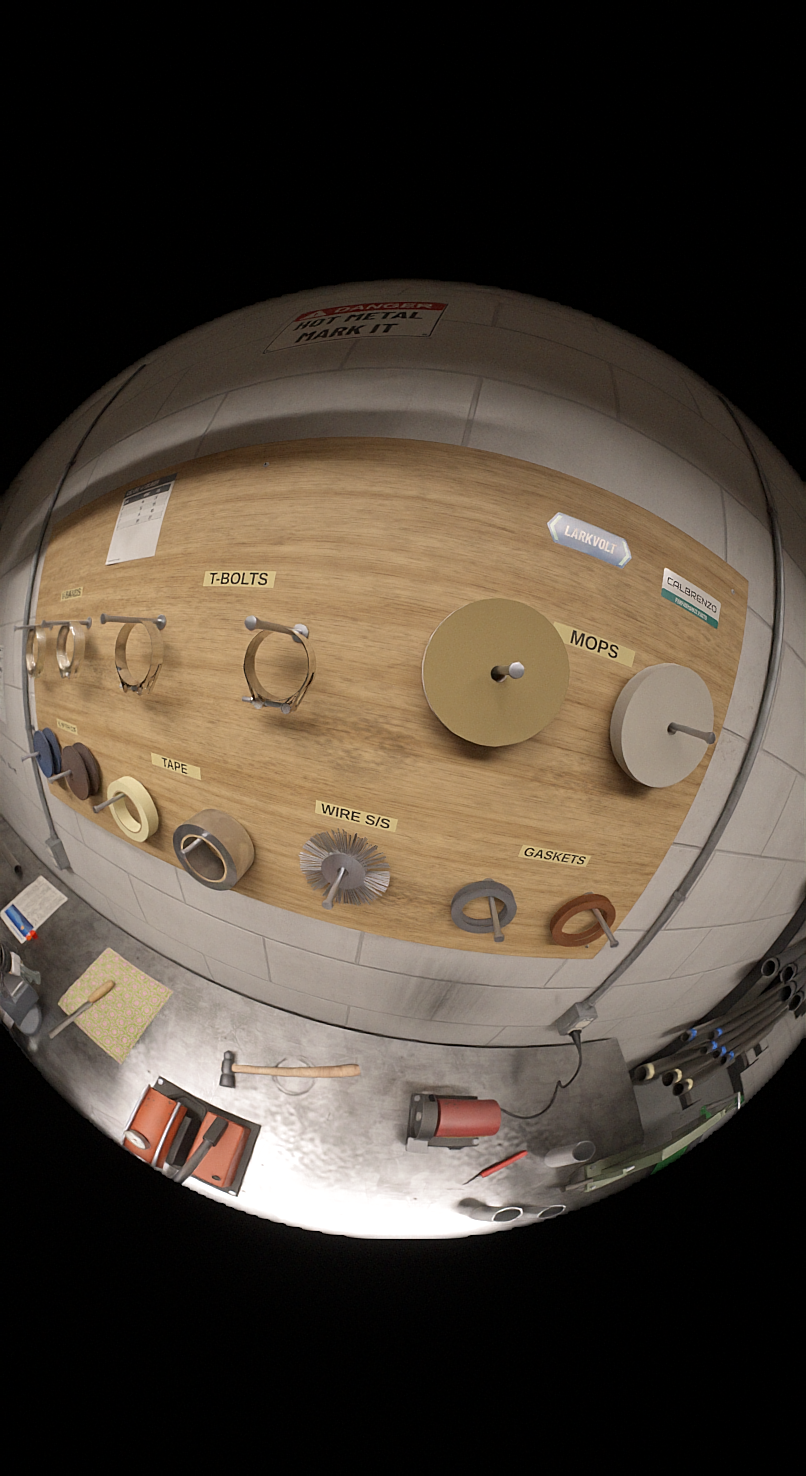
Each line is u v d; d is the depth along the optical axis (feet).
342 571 0.933
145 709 1.173
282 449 0.769
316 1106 1.236
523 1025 1.846
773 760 1.002
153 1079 0.909
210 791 1.272
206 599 0.992
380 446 0.759
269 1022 1.813
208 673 1.091
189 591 0.983
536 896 1.288
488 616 0.830
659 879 1.294
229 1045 1.495
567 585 0.876
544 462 0.772
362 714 1.091
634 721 0.877
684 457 0.598
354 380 0.671
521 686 0.886
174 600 0.998
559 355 0.470
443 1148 1.009
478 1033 1.919
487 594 0.919
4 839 1.827
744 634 0.850
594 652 0.937
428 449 0.753
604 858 1.195
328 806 1.226
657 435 0.588
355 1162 0.835
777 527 0.511
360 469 0.798
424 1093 1.478
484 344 0.512
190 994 1.771
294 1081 1.390
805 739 0.913
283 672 1.066
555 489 0.759
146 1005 1.468
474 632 0.850
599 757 1.056
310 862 1.220
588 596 0.878
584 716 1.014
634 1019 1.849
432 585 0.927
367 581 0.939
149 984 1.660
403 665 1.023
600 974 1.579
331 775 1.181
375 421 0.765
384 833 1.243
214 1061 1.314
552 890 1.271
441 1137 1.068
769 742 0.979
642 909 1.368
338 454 0.777
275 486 0.829
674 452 0.604
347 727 1.112
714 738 0.670
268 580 0.956
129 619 0.844
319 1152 0.865
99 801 1.424
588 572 0.849
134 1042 1.106
